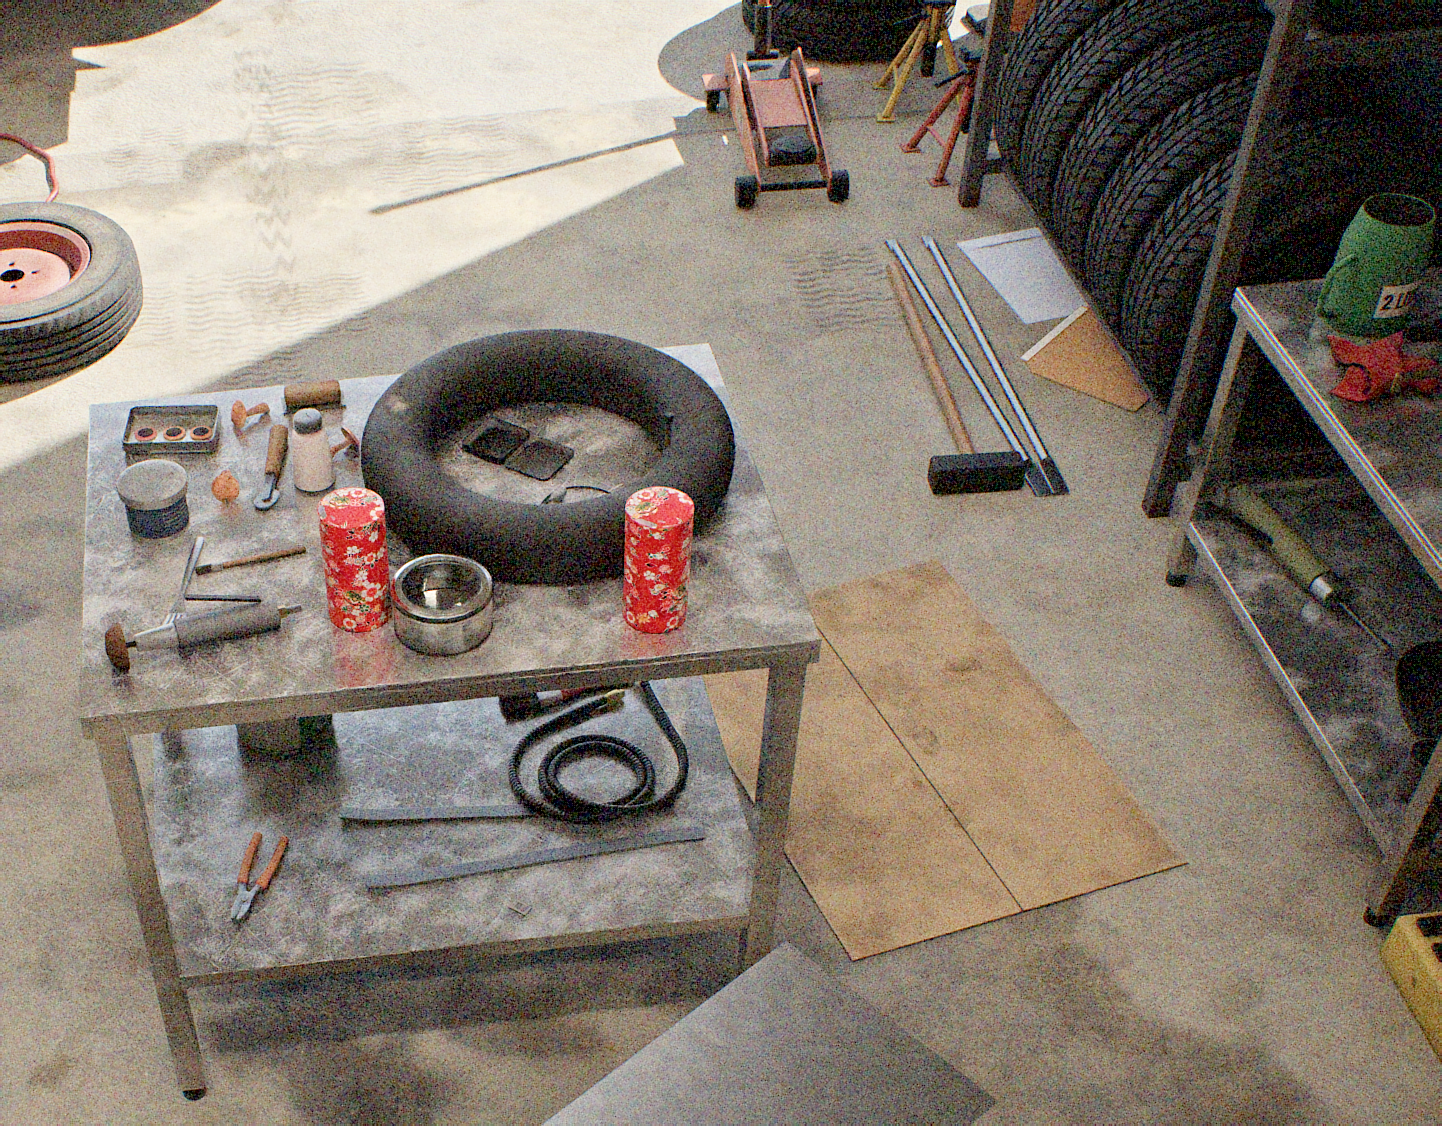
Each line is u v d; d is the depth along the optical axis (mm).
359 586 2331
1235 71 3620
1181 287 3474
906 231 4548
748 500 2530
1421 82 3737
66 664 3618
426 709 3048
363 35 5432
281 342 4351
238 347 4345
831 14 5059
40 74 5363
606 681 2347
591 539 2369
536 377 2656
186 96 5224
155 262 4623
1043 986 2975
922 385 4108
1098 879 3113
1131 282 3614
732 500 2531
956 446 3951
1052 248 4283
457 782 2931
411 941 2716
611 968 3043
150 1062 2960
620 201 4713
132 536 2543
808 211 4635
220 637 2363
